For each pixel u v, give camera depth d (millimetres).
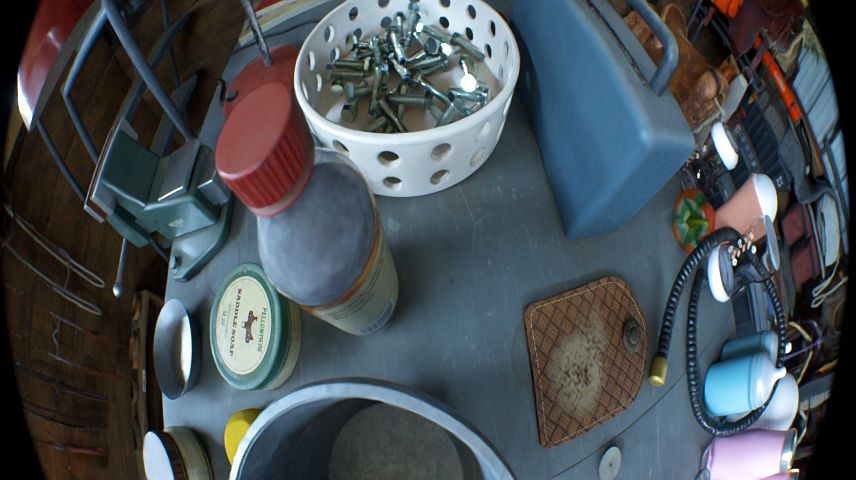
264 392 207
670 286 232
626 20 934
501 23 274
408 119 304
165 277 961
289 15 441
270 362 180
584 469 175
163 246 751
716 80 490
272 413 86
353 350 225
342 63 318
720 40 815
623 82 135
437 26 366
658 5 847
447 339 228
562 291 239
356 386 92
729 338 187
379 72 294
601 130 168
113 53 419
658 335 213
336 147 236
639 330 211
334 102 319
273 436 99
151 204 184
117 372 464
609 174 166
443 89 322
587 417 190
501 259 253
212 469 167
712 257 191
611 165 162
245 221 272
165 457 114
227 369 174
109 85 445
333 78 309
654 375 184
